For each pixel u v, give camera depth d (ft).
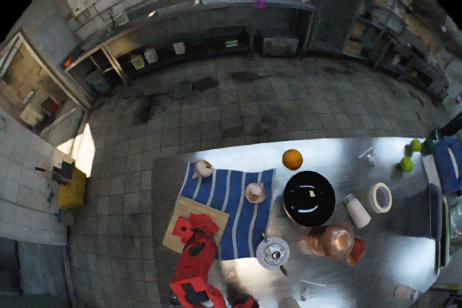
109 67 4.806
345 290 1.267
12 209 1.684
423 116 5.045
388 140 1.723
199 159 1.610
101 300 3.520
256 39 6.494
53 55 2.465
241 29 5.882
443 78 3.192
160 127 5.145
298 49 6.239
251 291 1.355
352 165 1.647
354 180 1.597
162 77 5.978
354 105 5.117
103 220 4.329
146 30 3.713
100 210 4.430
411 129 4.775
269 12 4.929
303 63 5.860
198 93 5.484
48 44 1.836
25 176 2.416
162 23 3.651
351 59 6.140
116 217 4.343
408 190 1.499
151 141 5.008
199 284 0.652
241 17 3.939
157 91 5.714
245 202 1.596
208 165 1.577
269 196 1.597
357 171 1.624
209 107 5.248
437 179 1.464
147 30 3.728
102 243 4.112
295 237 1.478
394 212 1.445
